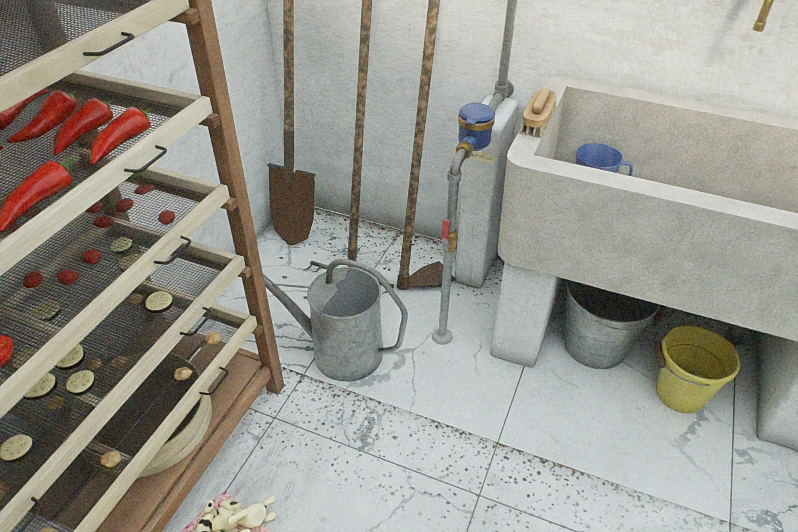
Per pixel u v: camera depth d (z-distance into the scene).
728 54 1.562
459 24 1.788
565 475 1.625
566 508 1.558
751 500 1.572
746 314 1.417
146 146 1.057
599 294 1.955
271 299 2.099
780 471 1.633
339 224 2.402
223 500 1.564
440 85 1.934
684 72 1.631
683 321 2.034
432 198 2.229
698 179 1.710
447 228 1.628
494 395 1.814
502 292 1.732
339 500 1.571
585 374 1.872
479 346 1.951
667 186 1.344
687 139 1.656
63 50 0.856
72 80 1.275
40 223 0.896
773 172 1.619
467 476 1.622
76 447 1.091
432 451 1.677
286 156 2.116
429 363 1.900
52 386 1.187
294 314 1.867
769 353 1.800
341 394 1.813
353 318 1.681
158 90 1.200
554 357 1.920
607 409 1.779
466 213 1.952
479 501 1.571
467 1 1.737
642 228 1.379
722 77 1.602
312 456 1.663
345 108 2.130
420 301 2.096
